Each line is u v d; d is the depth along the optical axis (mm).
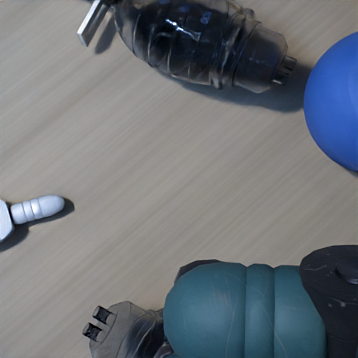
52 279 285
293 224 301
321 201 304
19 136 293
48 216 289
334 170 307
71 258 288
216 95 306
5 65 297
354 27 318
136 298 288
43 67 299
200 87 305
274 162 304
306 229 301
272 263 297
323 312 81
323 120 271
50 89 297
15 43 299
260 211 300
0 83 295
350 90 261
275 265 297
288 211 301
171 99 303
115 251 290
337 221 303
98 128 297
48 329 282
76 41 302
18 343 280
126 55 304
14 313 282
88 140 296
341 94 263
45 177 291
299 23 315
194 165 300
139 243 292
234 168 302
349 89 261
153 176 297
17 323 281
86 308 285
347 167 283
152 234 293
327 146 277
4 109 294
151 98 302
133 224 293
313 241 301
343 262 86
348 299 79
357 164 274
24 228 287
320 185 305
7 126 293
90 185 293
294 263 298
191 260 293
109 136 297
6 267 284
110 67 302
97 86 300
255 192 301
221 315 83
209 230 296
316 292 81
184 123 302
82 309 285
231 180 301
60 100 297
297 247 299
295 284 84
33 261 286
